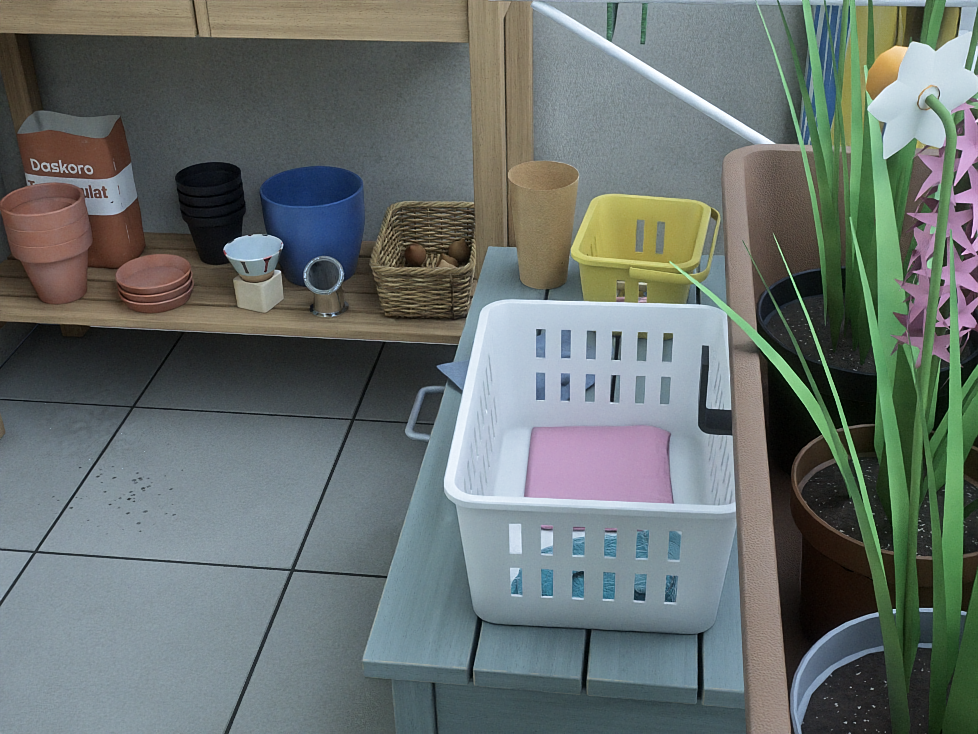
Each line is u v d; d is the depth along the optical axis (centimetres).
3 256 239.5
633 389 133.4
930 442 58.3
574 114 216.5
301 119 223.7
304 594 184.4
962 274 50.2
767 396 79.0
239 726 163.4
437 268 197.4
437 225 219.9
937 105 38.9
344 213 206.8
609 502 101.9
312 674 170.9
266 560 190.9
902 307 56.5
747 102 211.5
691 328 129.6
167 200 235.7
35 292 214.7
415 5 169.2
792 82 208.7
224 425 221.9
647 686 105.7
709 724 108.9
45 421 224.2
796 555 66.2
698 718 108.8
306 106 222.3
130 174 218.0
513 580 114.5
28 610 182.9
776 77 208.7
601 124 216.8
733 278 61.1
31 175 214.4
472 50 170.4
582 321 130.4
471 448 114.8
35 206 210.2
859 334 65.8
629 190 222.4
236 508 201.8
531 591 108.8
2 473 211.3
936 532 39.1
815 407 56.8
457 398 142.9
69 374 237.4
